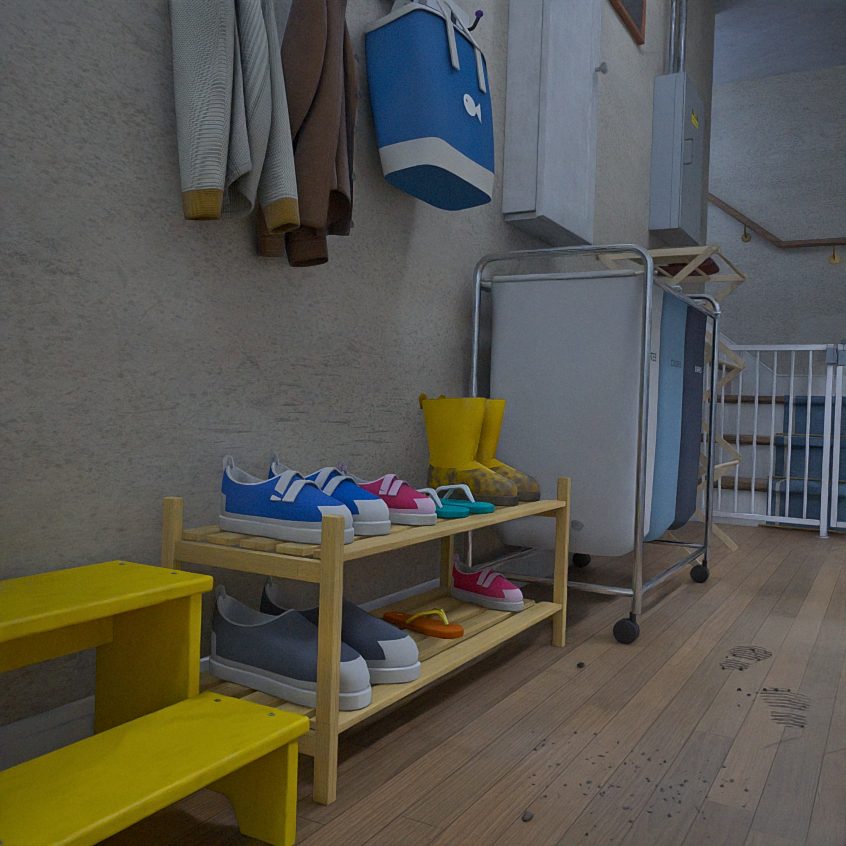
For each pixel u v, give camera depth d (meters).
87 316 0.994
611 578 2.335
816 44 4.422
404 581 1.671
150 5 1.060
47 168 0.941
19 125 0.909
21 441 0.925
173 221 1.106
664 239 3.346
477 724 1.217
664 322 1.914
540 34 1.965
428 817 0.936
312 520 1.023
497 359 1.831
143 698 0.957
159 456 1.100
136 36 1.042
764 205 4.864
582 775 1.058
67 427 0.976
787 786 1.046
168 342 1.106
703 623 1.859
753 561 2.692
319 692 0.958
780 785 1.048
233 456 1.224
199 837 0.876
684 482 2.149
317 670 0.960
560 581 1.630
